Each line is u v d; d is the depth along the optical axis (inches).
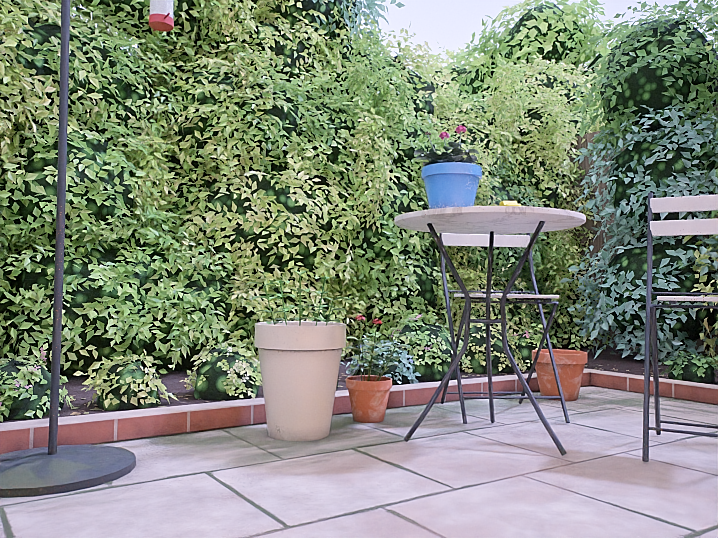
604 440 79.48
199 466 64.86
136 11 131.78
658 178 156.13
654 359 75.01
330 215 137.90
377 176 152.00
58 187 63.33
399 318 153.81
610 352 184.50
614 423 90.32
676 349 155.88
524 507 53.78
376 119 149.13
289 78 155.69
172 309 117.81
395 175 163.05
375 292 151.85
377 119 149.26
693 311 149.22
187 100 137.42
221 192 135.20
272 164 144.21
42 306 107.58
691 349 150.73
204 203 129.96
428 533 47.56
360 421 87.84
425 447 74.09
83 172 115.18
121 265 114.56
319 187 150.43
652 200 82.98
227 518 50.14
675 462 69.63
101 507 52.49
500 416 93.88
